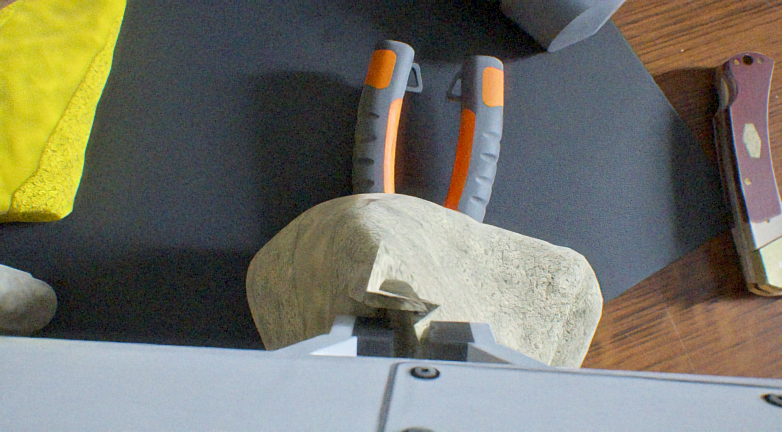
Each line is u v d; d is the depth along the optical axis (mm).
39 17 299
